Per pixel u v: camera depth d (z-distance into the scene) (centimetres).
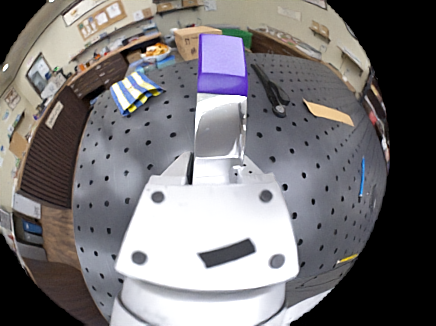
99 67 145.9
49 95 110.3
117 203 19.1
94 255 14.0
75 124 165.1
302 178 15.3
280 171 17.0
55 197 91.8
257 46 137.8
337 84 25.5
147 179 20.5
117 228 16.8
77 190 21.7
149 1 104.2
